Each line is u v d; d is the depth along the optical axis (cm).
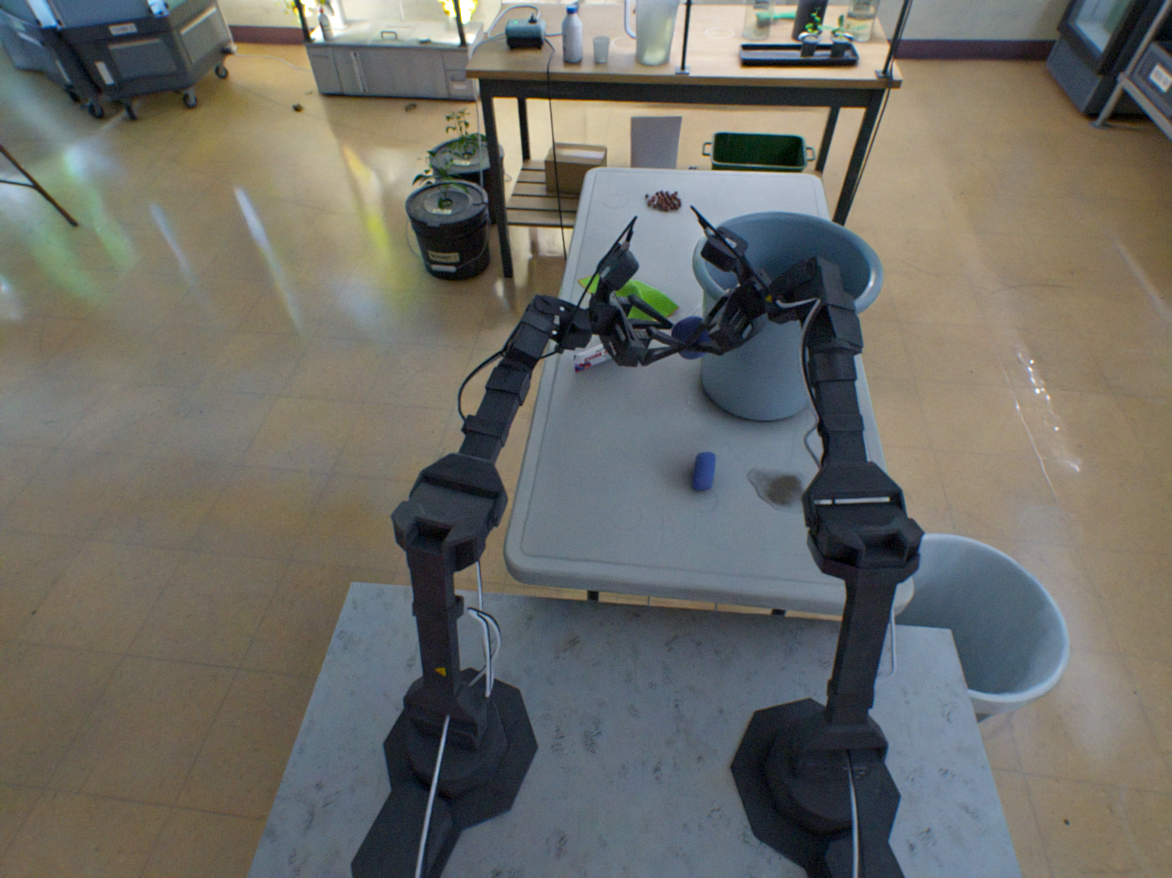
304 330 253.2
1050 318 246.0
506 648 105.2
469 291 266.2
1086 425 212.5
